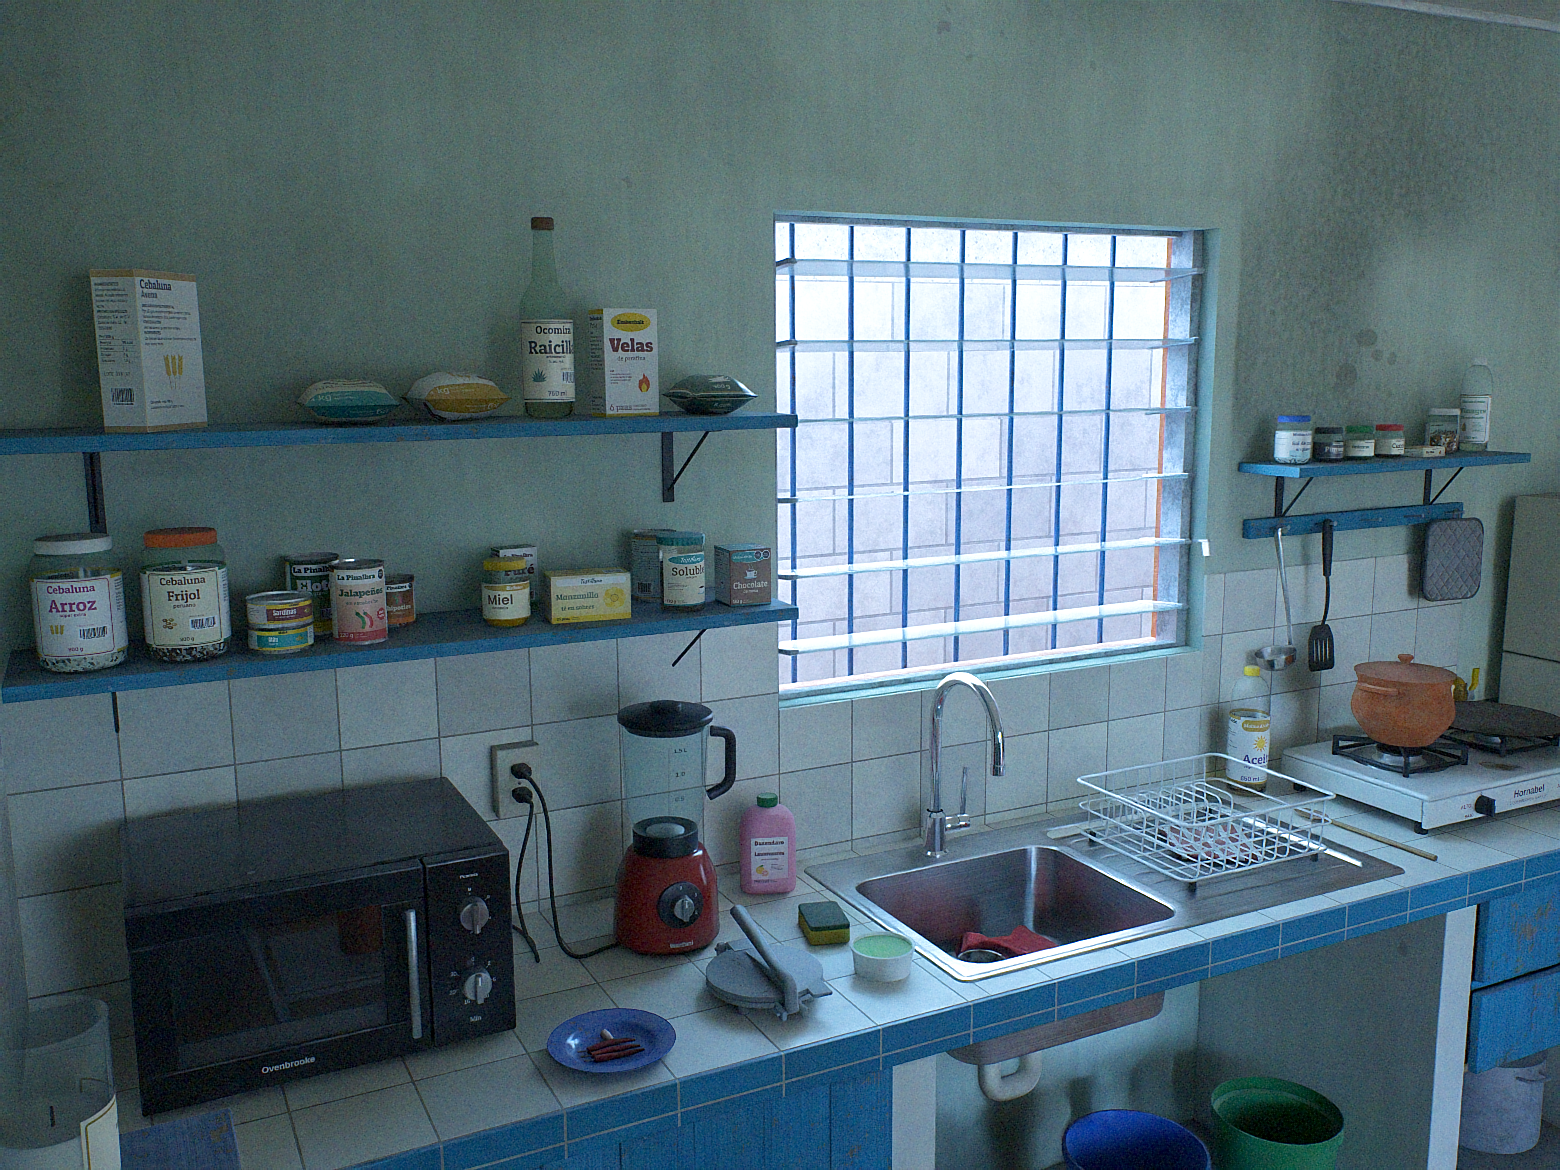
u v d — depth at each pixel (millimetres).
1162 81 2577
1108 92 2525
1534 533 3122
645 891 2051
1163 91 2582
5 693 1640
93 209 1815
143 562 1906
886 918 2199
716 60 2174
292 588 1925
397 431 1801
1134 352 4423
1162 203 2621
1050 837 2567
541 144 2069
